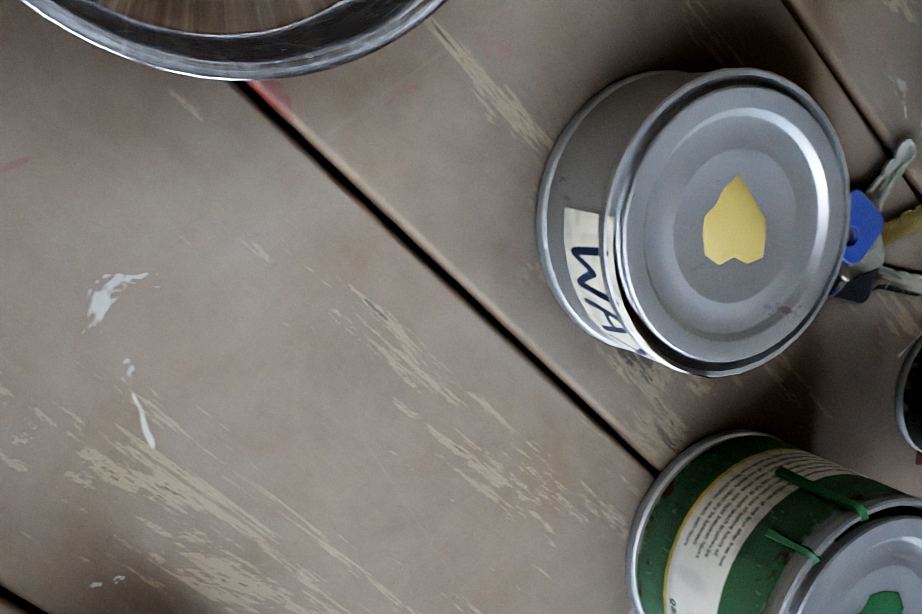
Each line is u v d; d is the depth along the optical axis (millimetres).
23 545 271
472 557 332
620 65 319
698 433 362
